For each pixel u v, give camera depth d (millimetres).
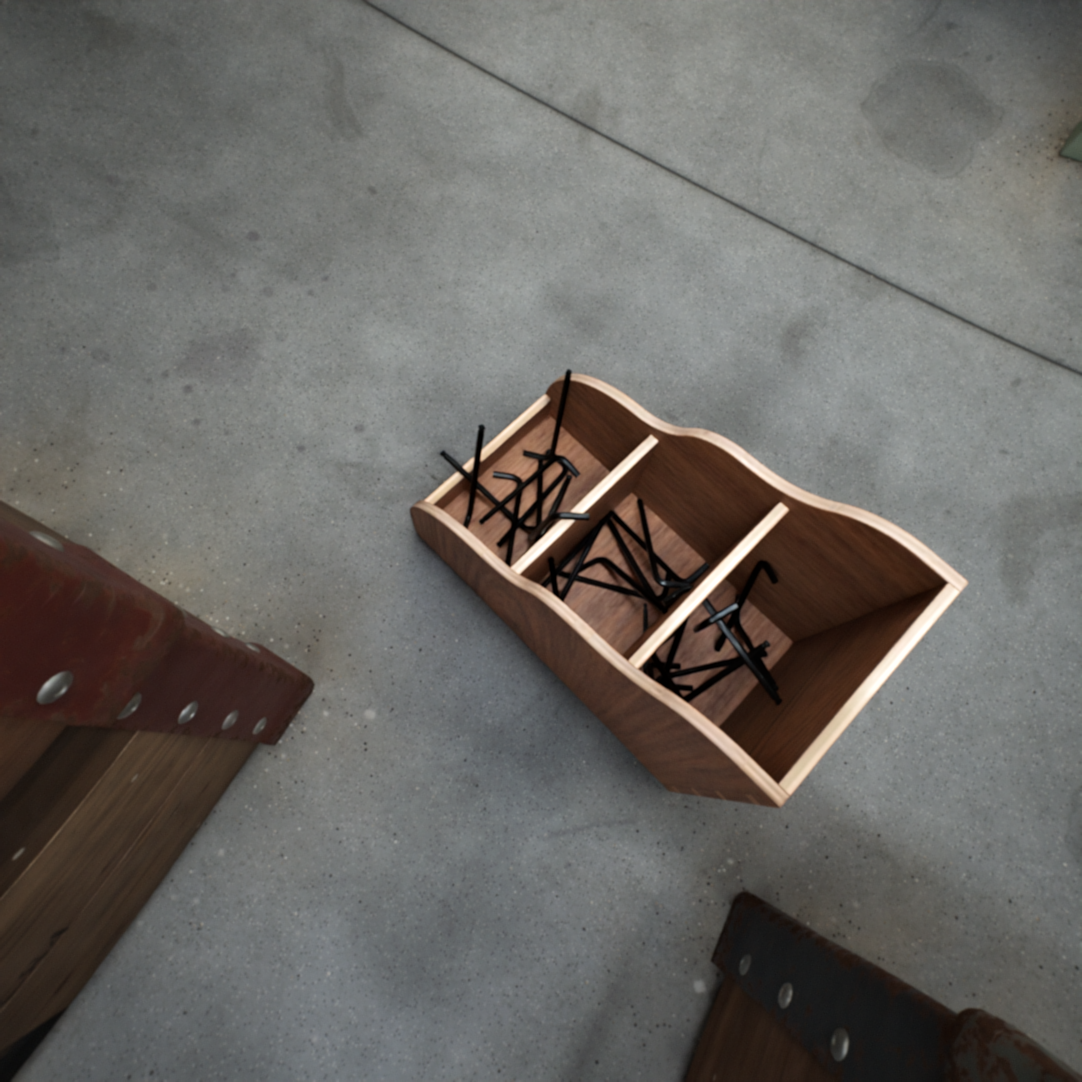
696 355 1067
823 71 1232
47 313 1021
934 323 1106
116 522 944
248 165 1112
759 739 694
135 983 806
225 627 914
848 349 1085
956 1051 462
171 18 1174
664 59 1221
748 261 1119
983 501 1027
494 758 889
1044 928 878
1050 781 924
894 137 1201
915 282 1125
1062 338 1110
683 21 1245
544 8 1235
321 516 963
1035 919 880
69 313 1024
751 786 570
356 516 966
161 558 934
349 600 933
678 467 816
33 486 951
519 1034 811
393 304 1061
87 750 505
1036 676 961
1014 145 1205
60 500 948
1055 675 963
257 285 1055
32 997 672
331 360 1029
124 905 736
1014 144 1206
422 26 1208
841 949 629
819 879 874
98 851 612
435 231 1101
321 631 920
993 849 897
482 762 887
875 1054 533
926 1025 503
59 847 550
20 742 427
